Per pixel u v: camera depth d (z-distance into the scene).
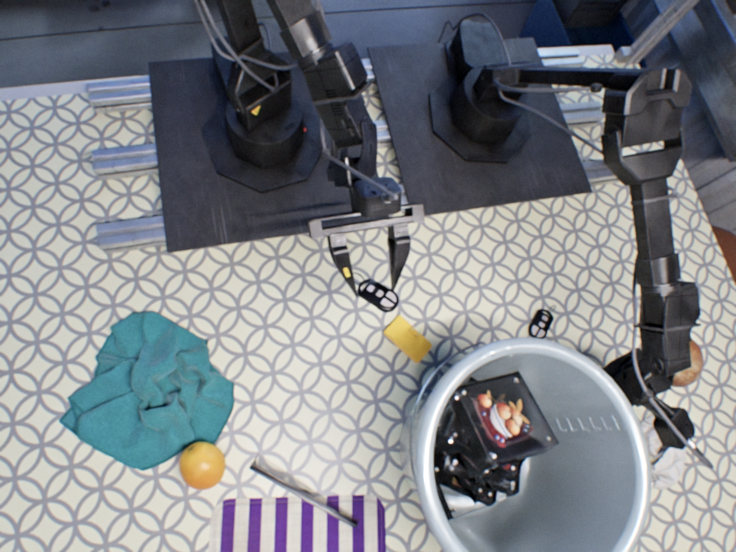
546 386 0.651
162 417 0.698
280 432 0.743
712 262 0.967
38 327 0.733
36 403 0.701
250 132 0.747
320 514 0.714
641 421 0.840
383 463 0.752
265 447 0.733
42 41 1.723
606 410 0.577
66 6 1.784
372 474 0.745
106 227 0.756
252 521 0.697
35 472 0.674
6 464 0.671
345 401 0.772
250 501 0.705
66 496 0.671
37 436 0.688
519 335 0.853
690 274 0.950
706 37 1.080
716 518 0.807
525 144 0.924
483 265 0.883
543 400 0.682
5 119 0.825
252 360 0.769
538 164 0.914
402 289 0.844
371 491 0.737
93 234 0.789
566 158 0.929
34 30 1.732
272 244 0.832
